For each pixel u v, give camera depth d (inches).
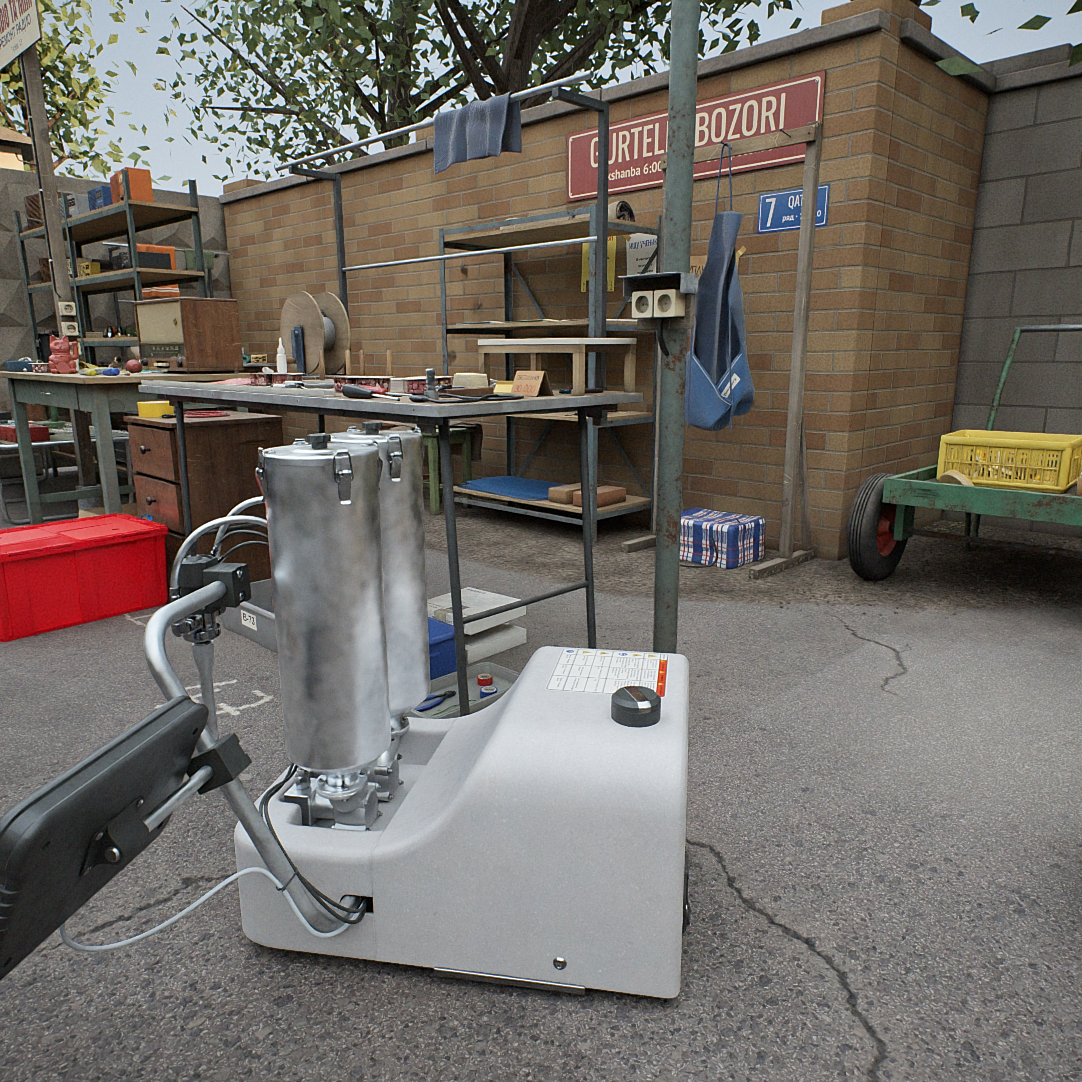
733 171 135.06
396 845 44.08
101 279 180.21
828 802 63.11
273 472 42.45
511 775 41.99
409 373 203.59
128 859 37.60
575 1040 41.63
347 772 46.56
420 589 53.00
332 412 74.83
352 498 43.00
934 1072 39.87
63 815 29.54
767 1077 39.55
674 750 41.65
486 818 42.40
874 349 131.34
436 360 195.60
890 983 45.31
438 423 65.04
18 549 99.97
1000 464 113.44
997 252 151.08
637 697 43.94
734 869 55.13
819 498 134.34
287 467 41.93
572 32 324.10
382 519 50.18
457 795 42.81
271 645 95.25
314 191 218.72
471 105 81.01
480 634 95.46
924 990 44.84
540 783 41.69
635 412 152.80
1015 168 147.11
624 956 42.79
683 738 42.66
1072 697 81.91
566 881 42.40
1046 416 149.94
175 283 186.81
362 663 45.11
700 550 132.92
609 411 153.98
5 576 97.48
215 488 113.89
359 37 257.45
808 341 131.28
